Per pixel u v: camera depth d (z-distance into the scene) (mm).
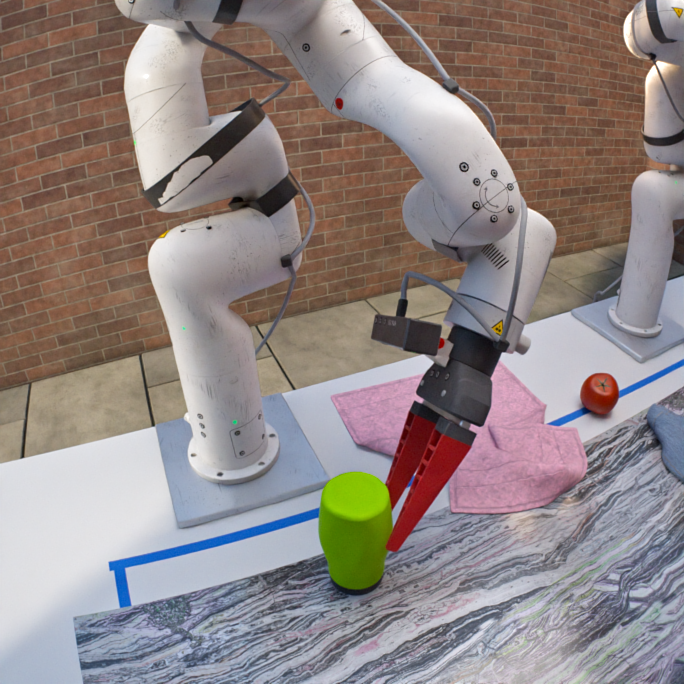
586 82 2771
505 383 828
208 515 603
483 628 471
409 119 394
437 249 505
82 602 489
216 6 361
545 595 496
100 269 2184
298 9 370
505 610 487
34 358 2217
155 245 522
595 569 515
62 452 704
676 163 776
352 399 808
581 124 2909
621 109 2989
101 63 1761
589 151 3039
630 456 665
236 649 458
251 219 554
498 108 2626
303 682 427
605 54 2723
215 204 2281
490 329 457
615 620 451
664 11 520
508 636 458
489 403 455
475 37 2364
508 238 471
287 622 489
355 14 415
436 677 427
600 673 399
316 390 833
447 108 395
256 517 616
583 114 2878
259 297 2596
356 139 2406
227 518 614
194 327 543
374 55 418
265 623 487
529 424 733
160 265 511
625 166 3245
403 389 825
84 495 634
